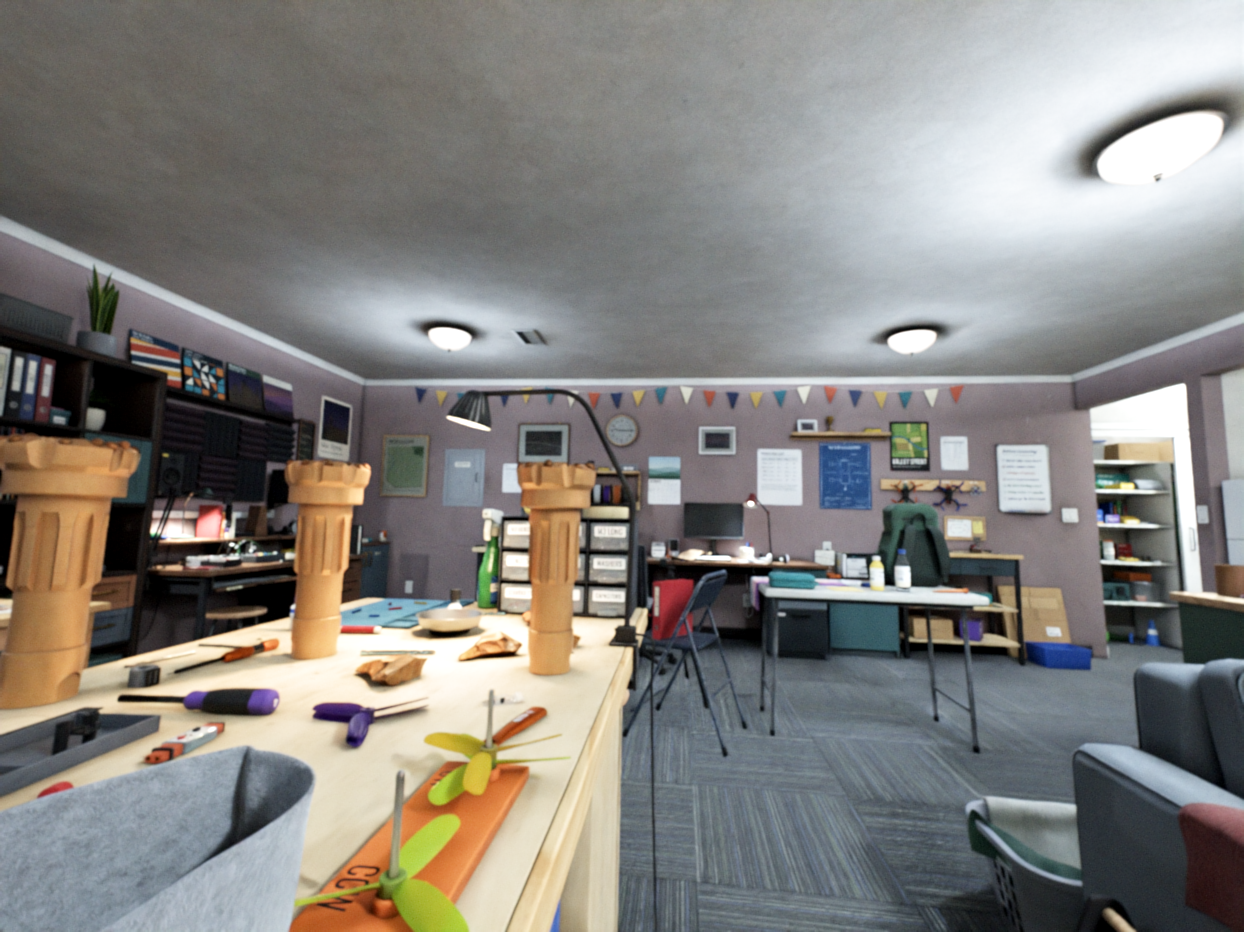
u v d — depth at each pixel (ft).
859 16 4.967
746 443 17.158
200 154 7.109
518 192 7.680
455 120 6.337
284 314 12.672
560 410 17.899
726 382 17.369
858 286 10.457
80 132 6.804
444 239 9.032
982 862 5.927
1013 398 16.469
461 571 17.701
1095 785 3.915
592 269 9.967
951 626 14.843
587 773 1.523
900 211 7.961
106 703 1.992
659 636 9.138
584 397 17.859
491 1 4.894
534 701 2.062
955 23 5.032
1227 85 5.736
